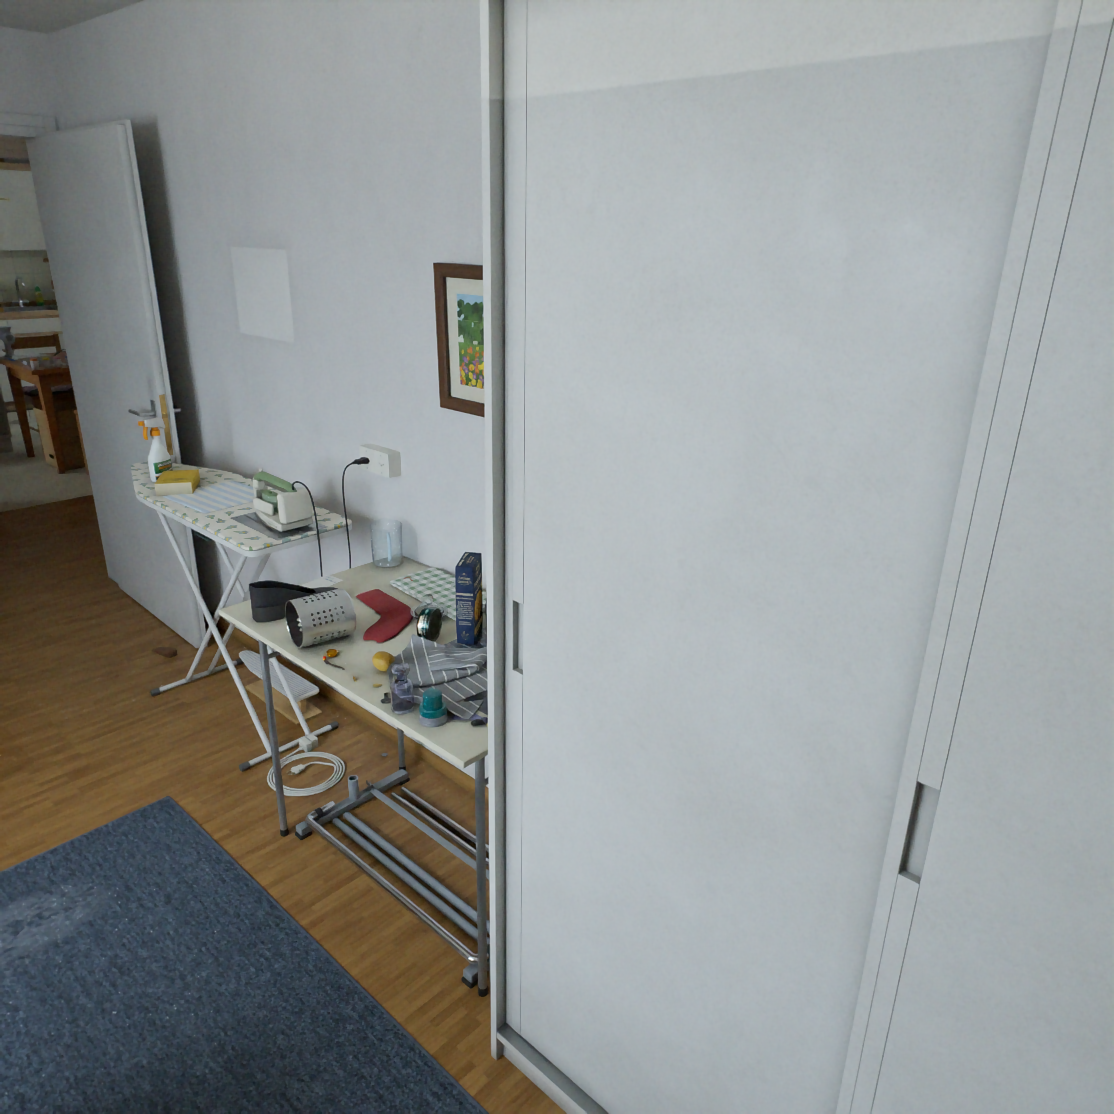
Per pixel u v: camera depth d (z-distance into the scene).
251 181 2.753
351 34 2.248
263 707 3.233
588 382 1.242
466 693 1.897
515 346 1.326
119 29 3.089
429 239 2.242
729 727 1.225
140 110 3.137
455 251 2.186
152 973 2.086
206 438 3.459
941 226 0.868
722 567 1.162
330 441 2.824
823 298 0.971
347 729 3.102
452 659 2.018
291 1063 1.870
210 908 2.284
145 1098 1.794
